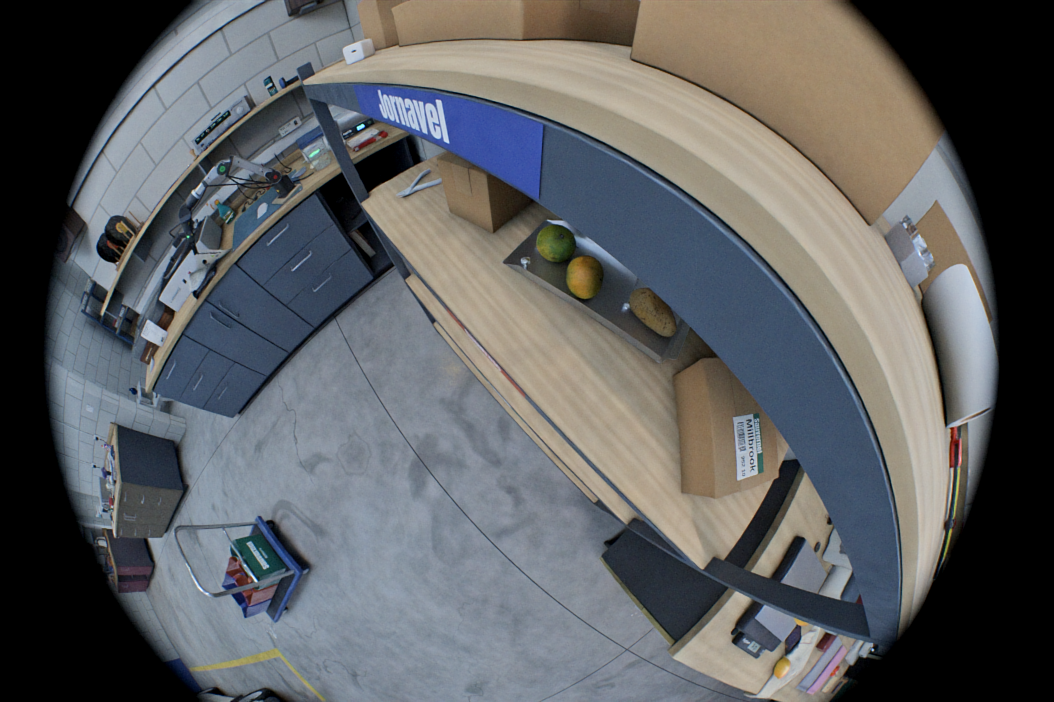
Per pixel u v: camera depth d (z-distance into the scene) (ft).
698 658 0.835
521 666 2.645
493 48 0.336
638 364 1.525
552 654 2.773
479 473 4.188
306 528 3.545
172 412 4.021
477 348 3.040
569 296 1.606
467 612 3.175
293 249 3.341
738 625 0.879
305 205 2.999
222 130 1.411
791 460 1.702
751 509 1.142
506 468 4.225
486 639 2.931
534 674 2.543
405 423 4.477
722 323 0.226
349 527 3.677
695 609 1.252
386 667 2.365
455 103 0.283
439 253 1.831
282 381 4.698
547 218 1.961
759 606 0.885
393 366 4.871
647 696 1.934
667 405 1.430
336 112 3.175
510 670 2.594
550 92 0.192
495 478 4.160
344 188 4.776
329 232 3.709
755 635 0.735
